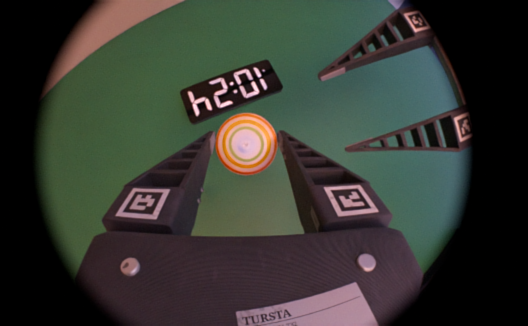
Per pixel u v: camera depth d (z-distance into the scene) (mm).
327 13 577
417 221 461
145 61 512
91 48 498
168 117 484
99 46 516
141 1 471
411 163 492
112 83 496
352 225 70
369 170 482
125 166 456
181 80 504
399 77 545
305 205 92
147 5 499
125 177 451
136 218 67
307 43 544
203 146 132
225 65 517
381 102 521
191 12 552
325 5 585
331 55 541
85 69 503
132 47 521
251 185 463
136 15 508
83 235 414
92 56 513
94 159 454
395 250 51
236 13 556
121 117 478
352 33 566
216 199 453
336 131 496
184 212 83
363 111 512
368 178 478
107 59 511
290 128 492
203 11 554
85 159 453
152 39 527
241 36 538
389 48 123
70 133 463
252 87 489
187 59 516
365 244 54
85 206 430
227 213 449
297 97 508
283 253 53
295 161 112
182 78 505
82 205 430
